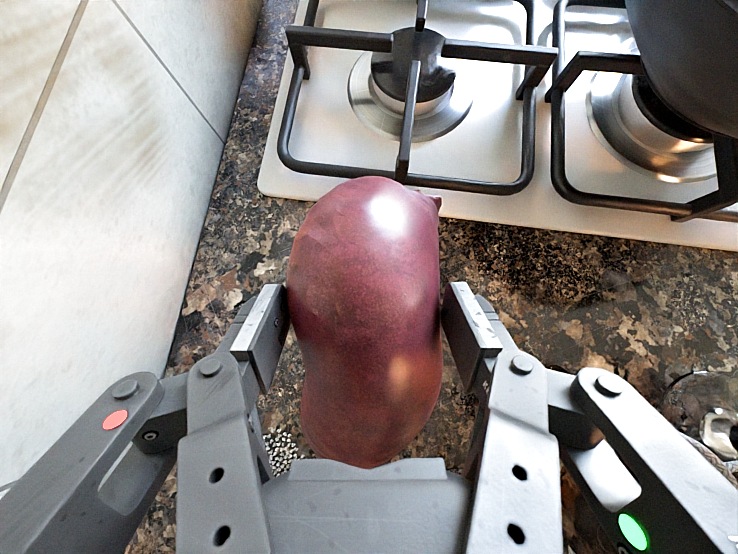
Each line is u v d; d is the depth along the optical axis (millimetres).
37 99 120
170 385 74
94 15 137
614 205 211
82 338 152
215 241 235
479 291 221
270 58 270
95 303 156
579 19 263
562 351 210
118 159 159
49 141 126
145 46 166
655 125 216
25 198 120
